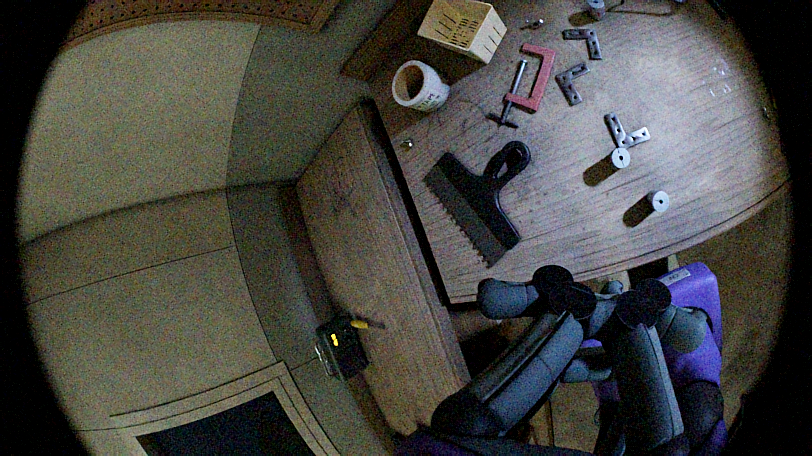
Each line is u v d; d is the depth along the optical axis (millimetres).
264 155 791
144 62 189
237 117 532
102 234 399
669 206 212
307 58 458
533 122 351
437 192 519
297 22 321
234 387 636
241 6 225
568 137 316
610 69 229
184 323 598
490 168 429
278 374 778
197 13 178
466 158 459
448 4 339
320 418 811
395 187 644
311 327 956
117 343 344
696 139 149
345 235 827
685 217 190
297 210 1062
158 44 183
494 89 383
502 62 356
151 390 382
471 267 501
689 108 144
